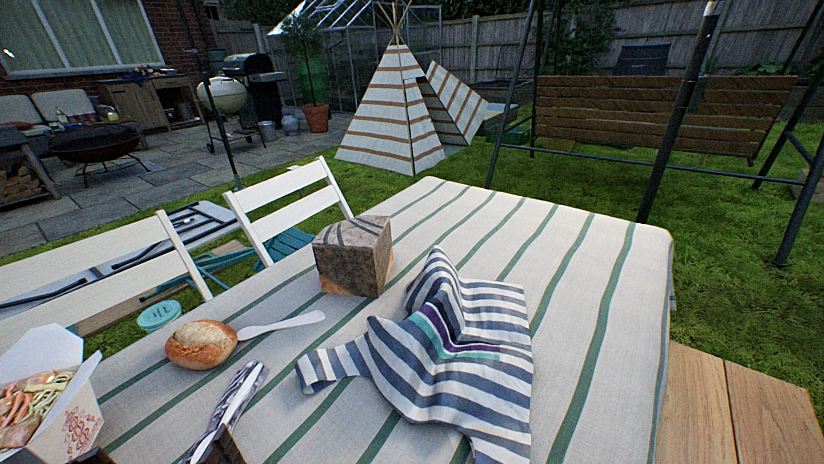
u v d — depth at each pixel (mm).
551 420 407
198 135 5478
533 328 536
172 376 494
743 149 1975
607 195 2607
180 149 4715
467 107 3859
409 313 581
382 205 965
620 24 5473
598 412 410
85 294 819
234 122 6340
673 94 1990
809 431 655
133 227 898
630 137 2288
